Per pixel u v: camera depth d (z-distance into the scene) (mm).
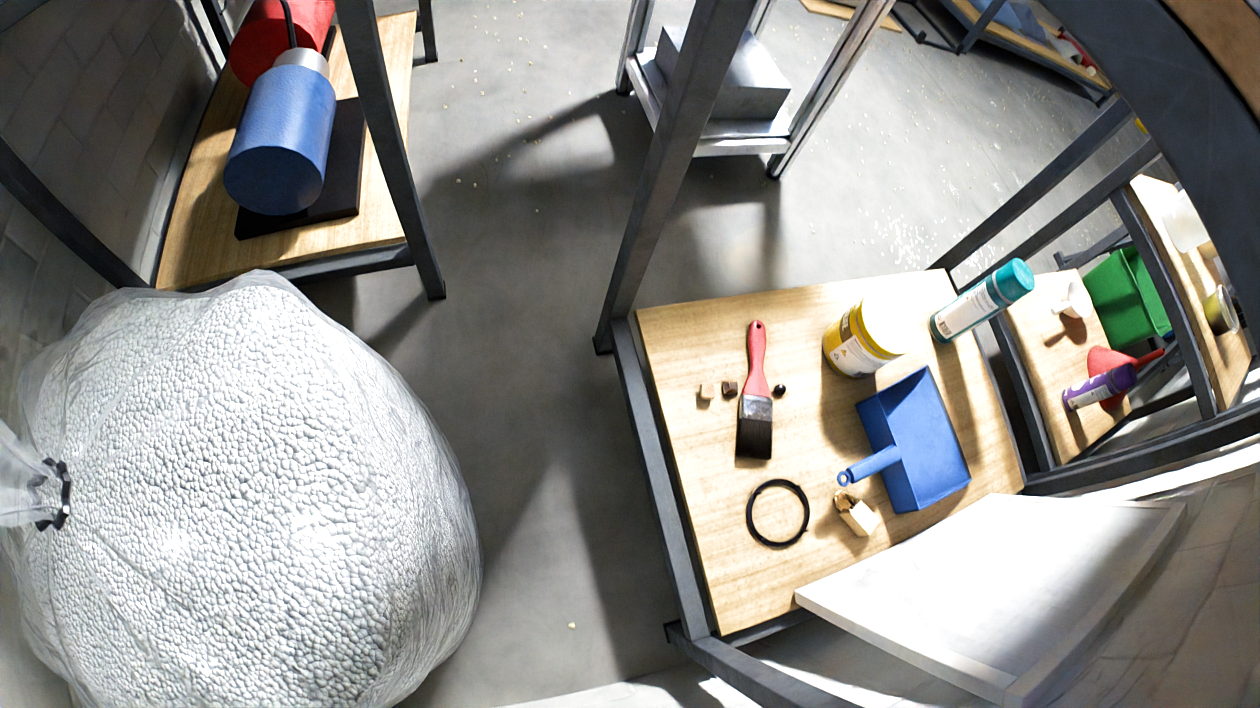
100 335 285
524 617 717
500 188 1021
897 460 676
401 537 339
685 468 684
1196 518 334
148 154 644
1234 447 406
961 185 1356
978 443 787
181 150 769
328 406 316
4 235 289
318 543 275
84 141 445
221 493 264
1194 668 146
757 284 1038
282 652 235
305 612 250
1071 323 985
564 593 744
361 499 300
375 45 395
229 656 221
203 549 245
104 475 239
